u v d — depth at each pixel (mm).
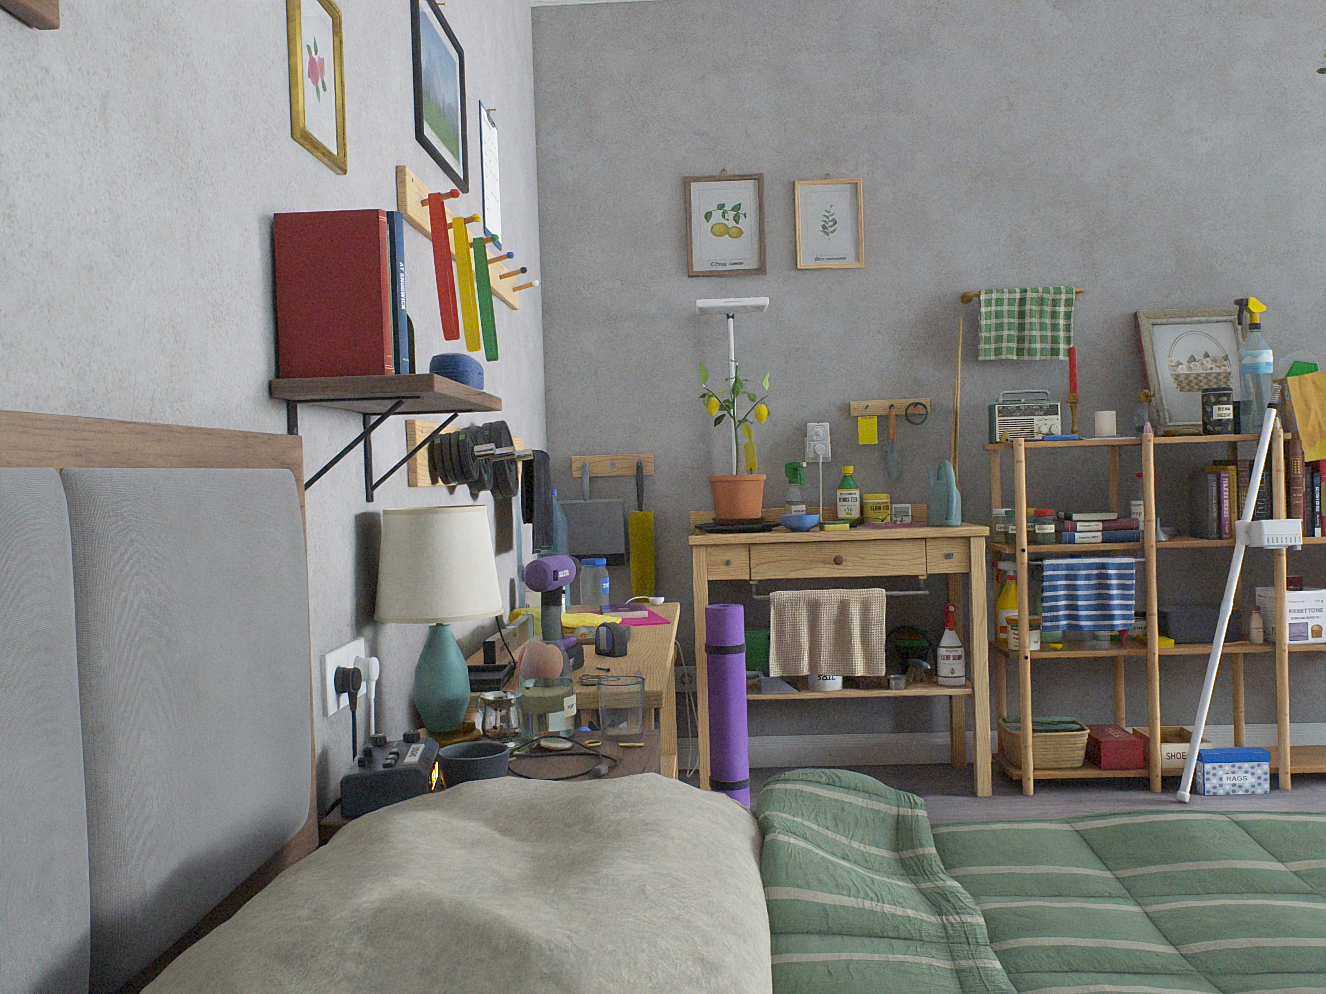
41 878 751
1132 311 3719
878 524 3635
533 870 915
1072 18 3705
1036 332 3659
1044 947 965
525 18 3639
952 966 873
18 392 872
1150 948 962
